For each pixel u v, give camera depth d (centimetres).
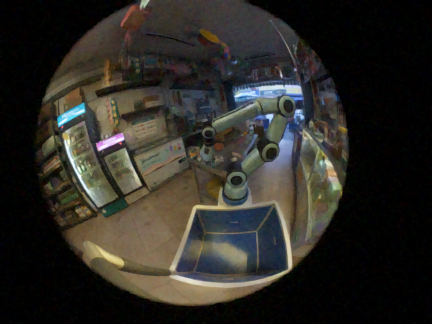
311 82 78.7
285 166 137.5
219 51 97.2
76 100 62.4
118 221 100.0
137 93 172.6
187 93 264.9
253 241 45.4
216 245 54.3
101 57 64.8
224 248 49.3
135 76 142.3
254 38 81.0
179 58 166.4
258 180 137.7
